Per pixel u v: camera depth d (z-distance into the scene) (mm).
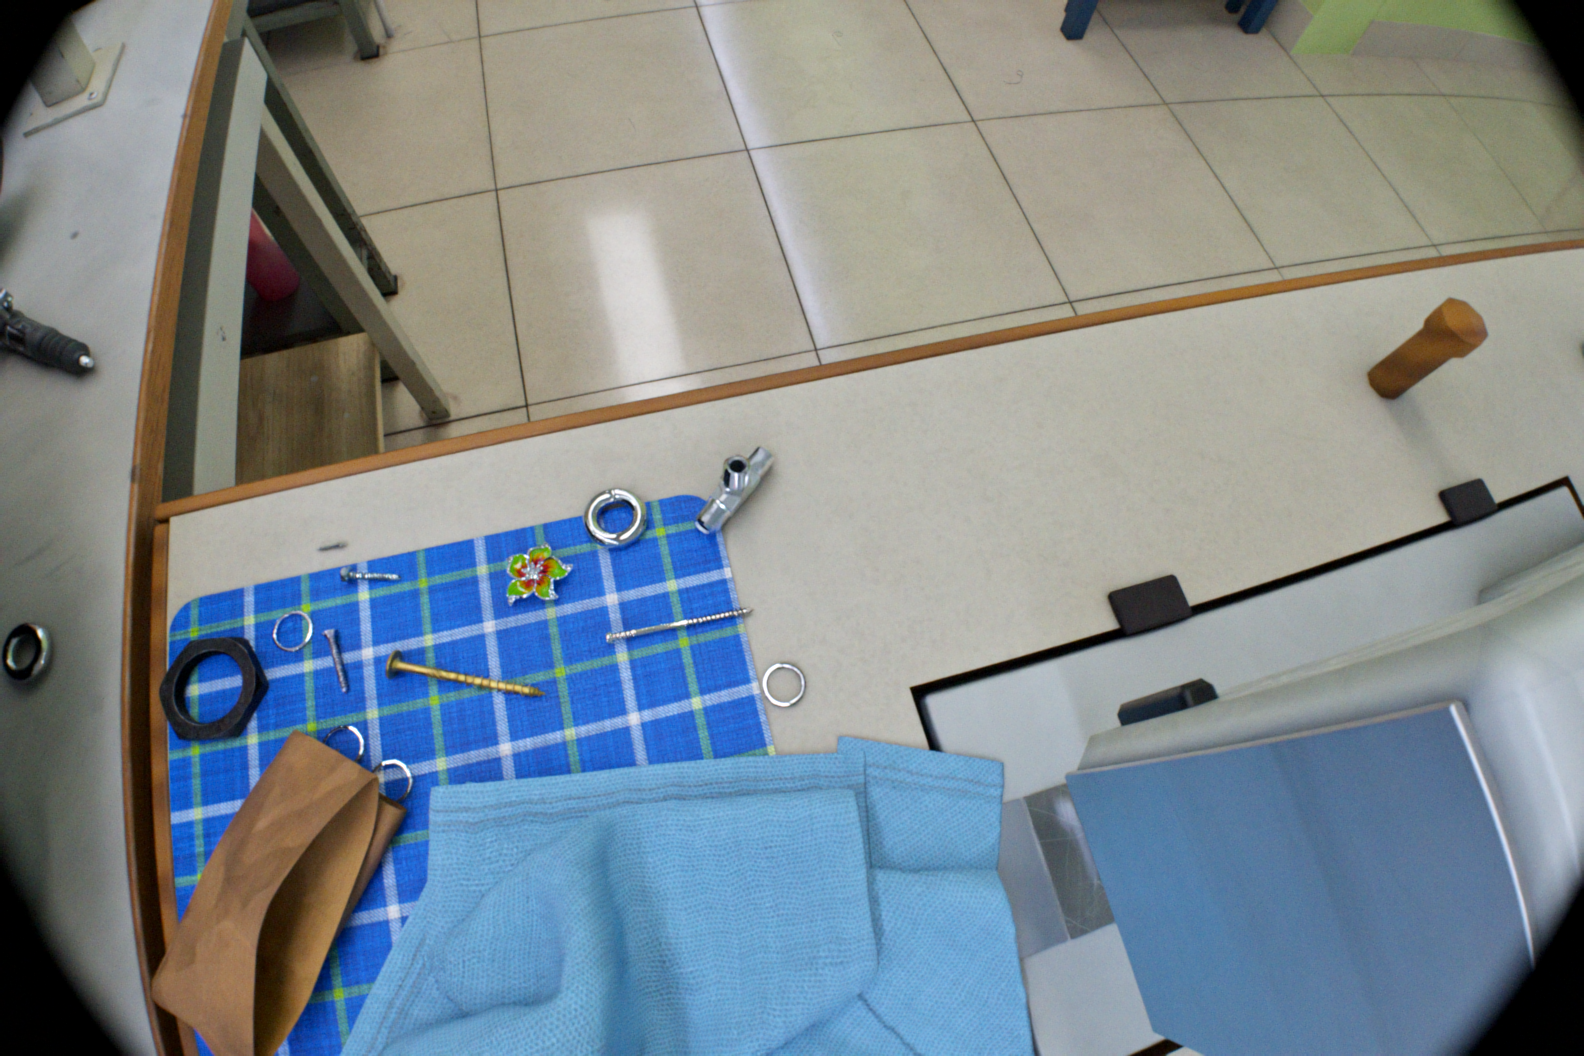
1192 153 1609
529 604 357
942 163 1529
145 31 514
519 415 1233
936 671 360
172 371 461
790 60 1626
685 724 341
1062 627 373
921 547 385
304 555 360
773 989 282
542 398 1248
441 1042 242
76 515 357
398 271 1332
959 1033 294
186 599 346
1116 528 397
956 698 356
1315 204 1582
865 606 370
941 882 303
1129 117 1638
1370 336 466
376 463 382
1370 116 1745
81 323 404
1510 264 512
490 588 359
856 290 1382
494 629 351
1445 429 441
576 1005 235
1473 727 103
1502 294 497
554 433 396
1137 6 1828
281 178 736
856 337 1341
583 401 1251
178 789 310
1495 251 515
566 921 259
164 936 287
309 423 962
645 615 359
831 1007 280
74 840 296
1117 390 432
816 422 409
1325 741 132
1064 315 1393
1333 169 1639
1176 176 1573
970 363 432
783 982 282
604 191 1436
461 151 1457
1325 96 1756
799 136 1530
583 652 350
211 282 492
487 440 391
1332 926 136
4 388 383
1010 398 424
